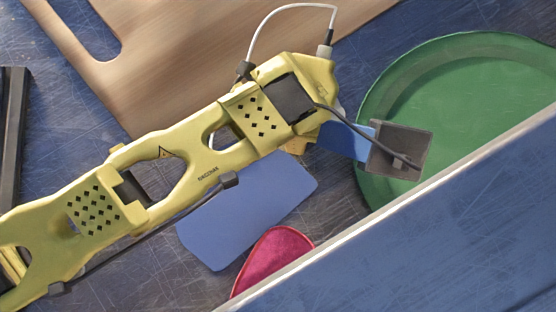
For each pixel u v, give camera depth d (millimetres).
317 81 772
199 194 713
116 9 905
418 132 768
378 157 765
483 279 406
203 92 898
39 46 917
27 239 705
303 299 403
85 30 920
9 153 874
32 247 705
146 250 897
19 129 878
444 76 920
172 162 908
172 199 710
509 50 921
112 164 710
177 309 892
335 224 905
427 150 771
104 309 890
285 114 723
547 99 920
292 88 727
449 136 913
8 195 870
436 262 406
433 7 933
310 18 910
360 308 403
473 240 408
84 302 890
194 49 903
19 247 795
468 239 408
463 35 918
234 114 716
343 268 405
